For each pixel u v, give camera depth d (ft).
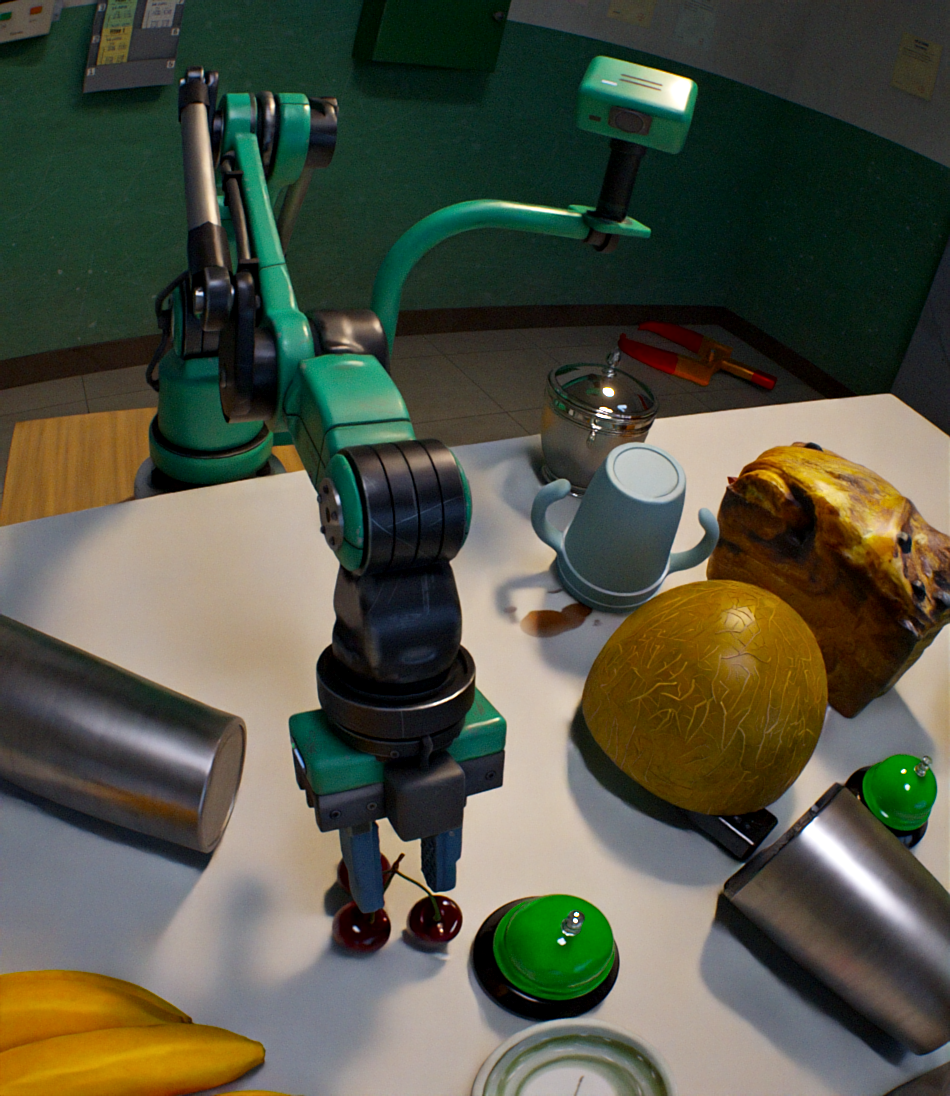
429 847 1.057
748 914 1.166
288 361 0.970
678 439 2.702
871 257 9.111
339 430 0.868
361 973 1.058
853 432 3.153
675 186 9.556
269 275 1.068
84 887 1.036
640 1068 0.942
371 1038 0.964
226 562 1.758
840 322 9.822
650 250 10.067
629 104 1.735
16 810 1.103
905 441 3.241
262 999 0.975
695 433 2.771
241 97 1.247
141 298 6.891
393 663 0.841
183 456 1.965
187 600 1.633
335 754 0.876
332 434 0.865
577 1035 0.980
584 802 1.428
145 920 1.028
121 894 1.051
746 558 1.899
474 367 8.560
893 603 1.533
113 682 1.099
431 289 8.728
